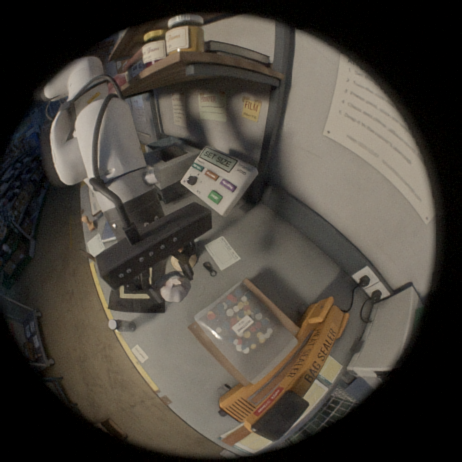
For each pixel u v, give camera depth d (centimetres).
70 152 12.1
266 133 37.1
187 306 38.7
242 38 18.0
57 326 86.1
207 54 10.8
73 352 74.9
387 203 21.4
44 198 223.6
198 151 54.9
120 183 12.9
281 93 25.3
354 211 32.7
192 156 53.2
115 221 14.4
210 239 51.5
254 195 58.2
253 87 32.9
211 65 13.5
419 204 11.1
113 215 14.1
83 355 76.5
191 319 36.6
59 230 166.1
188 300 39.7
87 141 9.8
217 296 40.4
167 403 21.3
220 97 44.6
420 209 11.1
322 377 22.2
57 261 134.0
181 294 22.7
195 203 16.5
